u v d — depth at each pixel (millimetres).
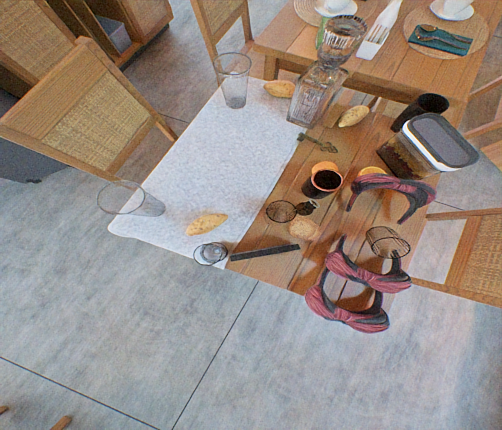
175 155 519
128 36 1412
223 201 488
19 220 1227
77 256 1174
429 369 1041
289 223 479
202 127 542
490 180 1322
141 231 466
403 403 1002
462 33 640
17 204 1253
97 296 1119
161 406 990
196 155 520
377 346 1066
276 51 629
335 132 546
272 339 1071
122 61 1432
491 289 507
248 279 1149
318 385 1018
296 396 1006
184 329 1080
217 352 1052
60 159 524
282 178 509
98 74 512
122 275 1149
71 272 1151
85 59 476
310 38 635
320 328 1086
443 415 990
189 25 1666
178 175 505
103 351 1050
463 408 998
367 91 690
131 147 696
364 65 608
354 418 984
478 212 636
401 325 1093
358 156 527
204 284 1140
